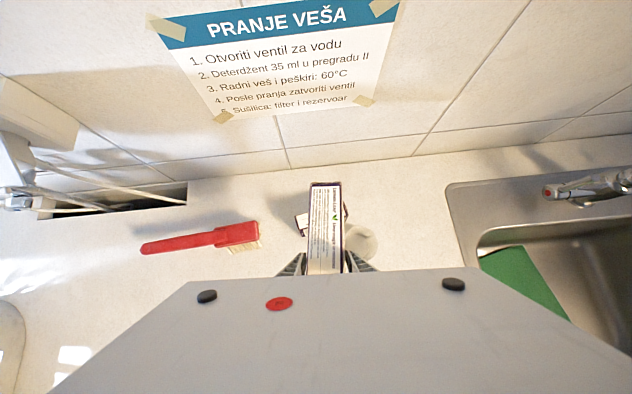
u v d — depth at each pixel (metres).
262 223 0.491
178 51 0.238
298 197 0.503
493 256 0.656
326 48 0.249
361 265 0.161
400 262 0.451
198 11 0.206
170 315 0.071
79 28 0.211
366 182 0.504
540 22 0.244
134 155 0.418
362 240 0.468
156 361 0.052
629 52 0.292
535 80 0.325
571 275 0.637
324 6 0.210
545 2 0.225
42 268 0.491
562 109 0.397
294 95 0.310
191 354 0.054
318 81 0.291
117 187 0.406
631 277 0.568
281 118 0.356
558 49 0.278
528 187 0.477
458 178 0.494
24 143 0.280
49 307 0.466
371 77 0.292
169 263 0.478
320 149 0.455
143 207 0.690
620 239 0.580
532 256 0.657
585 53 0.287
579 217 0.454
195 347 0.056
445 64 0.285
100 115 0.316
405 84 0.311
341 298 0.073
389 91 0.321
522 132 0.460
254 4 0.205
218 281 0.093
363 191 0.498
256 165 0.496
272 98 0.312
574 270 0.640
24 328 0.453
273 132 0.388
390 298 0.071
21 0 0.187
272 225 0.488
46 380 0.427
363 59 0.266
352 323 0.060
